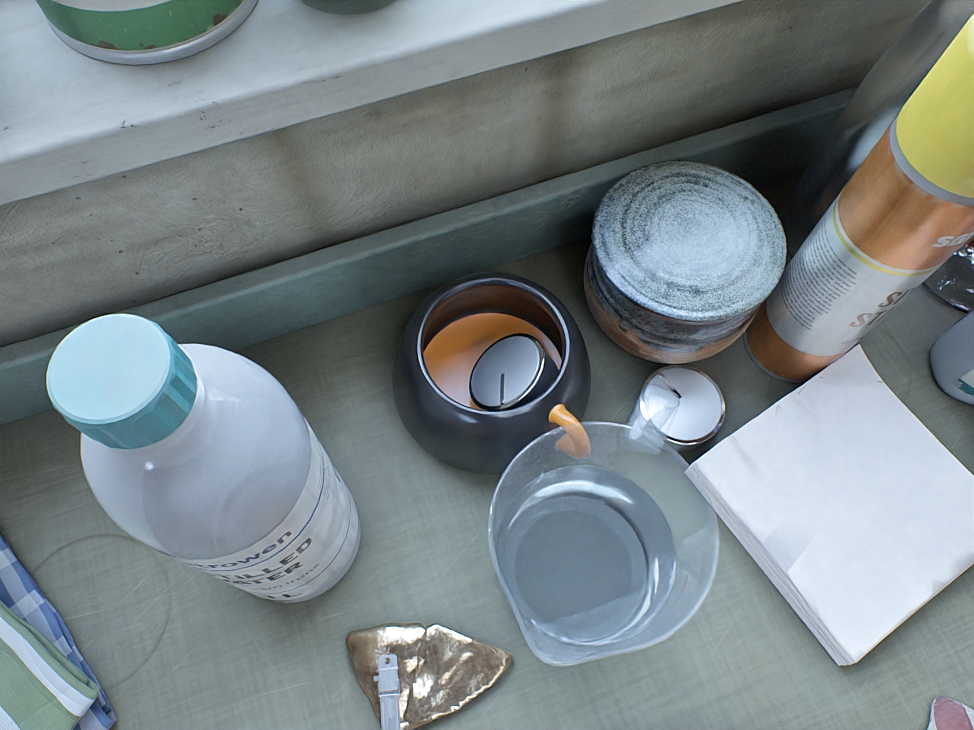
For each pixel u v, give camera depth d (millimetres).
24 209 335
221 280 414
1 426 441
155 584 406
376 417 447
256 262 431
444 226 431
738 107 472
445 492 429
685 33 393
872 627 384
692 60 414
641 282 388
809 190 430
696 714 384
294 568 325
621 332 422
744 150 474
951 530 405
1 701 360
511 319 460
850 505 409
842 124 392
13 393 415
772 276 392
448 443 399
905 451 424
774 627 402
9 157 274
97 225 360
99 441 212
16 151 274
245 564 286
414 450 439
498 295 441
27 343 397
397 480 432
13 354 394
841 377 440
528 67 372
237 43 297
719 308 383
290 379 456
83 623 397
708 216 401
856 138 380
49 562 410
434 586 408
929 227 310
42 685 360
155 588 405
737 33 408
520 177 452
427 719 374
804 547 397
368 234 447
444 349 452
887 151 308
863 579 394
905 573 396
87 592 404
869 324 391
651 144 473
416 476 433
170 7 274
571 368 394
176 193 360
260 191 380
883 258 336
